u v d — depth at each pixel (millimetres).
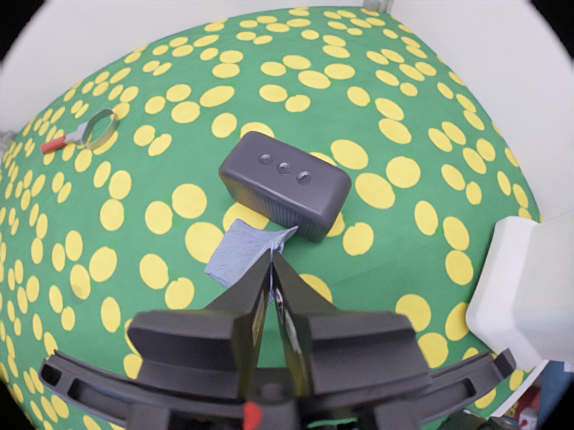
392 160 288
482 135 313
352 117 309
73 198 272
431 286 238
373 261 248
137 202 269
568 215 120
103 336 214
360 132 301
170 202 269
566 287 93
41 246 246
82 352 203
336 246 253
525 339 141
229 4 382
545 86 171
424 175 282
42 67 260
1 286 214
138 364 207
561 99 149
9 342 180
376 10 440
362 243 254
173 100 324
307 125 303
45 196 275
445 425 169
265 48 364
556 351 99
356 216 264
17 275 227
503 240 212
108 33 310
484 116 330
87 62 344
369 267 246
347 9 441
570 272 94
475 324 187
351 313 55
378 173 281
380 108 317
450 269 243
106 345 211
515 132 281
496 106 303
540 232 161
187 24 396
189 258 248
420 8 345
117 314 224
